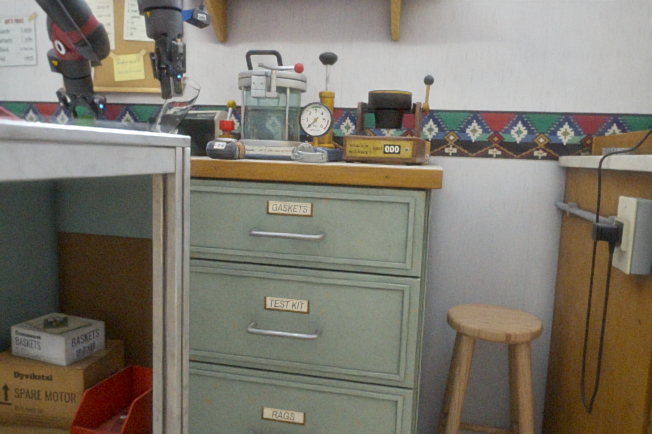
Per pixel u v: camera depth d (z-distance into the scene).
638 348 0.825
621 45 1.304
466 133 1.405
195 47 1.538
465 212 1.429
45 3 1.123
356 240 0.895
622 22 1.298
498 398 1.466
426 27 1.396
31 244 1.563
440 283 1.464
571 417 1.165
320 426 0.947
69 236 1.659
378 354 0.909
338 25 1.444
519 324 1.224
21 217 1.518
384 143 1.095
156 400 0.801
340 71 1.457
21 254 1.527
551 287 1.403
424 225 0.886
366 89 1.448
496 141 1.391
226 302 0.958
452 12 1.379
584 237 1.154
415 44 1.407
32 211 1.558
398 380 0.903
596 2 1.305
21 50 1.656
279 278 0.928
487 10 1.360
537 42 1.344
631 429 0.832
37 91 1.664
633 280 0.863
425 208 0.883
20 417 1.384
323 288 0.916
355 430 0.933
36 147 0.502
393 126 1.155
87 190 1.621
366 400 0.923
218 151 0.957
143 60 1.566
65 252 1.669
